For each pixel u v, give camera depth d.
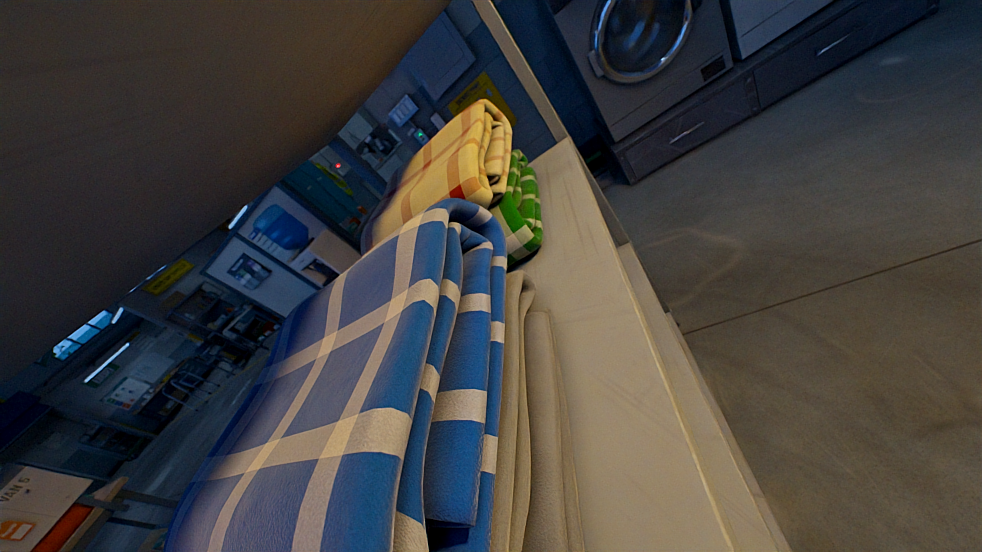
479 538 0.155
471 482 0.160
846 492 0.674
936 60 1.147
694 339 1.076
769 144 1.397
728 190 1.382
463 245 0.312
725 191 1.390
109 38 0.106
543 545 0.198
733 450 0.759
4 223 0.133
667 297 1.244
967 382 0.663
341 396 0.195
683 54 1.464
